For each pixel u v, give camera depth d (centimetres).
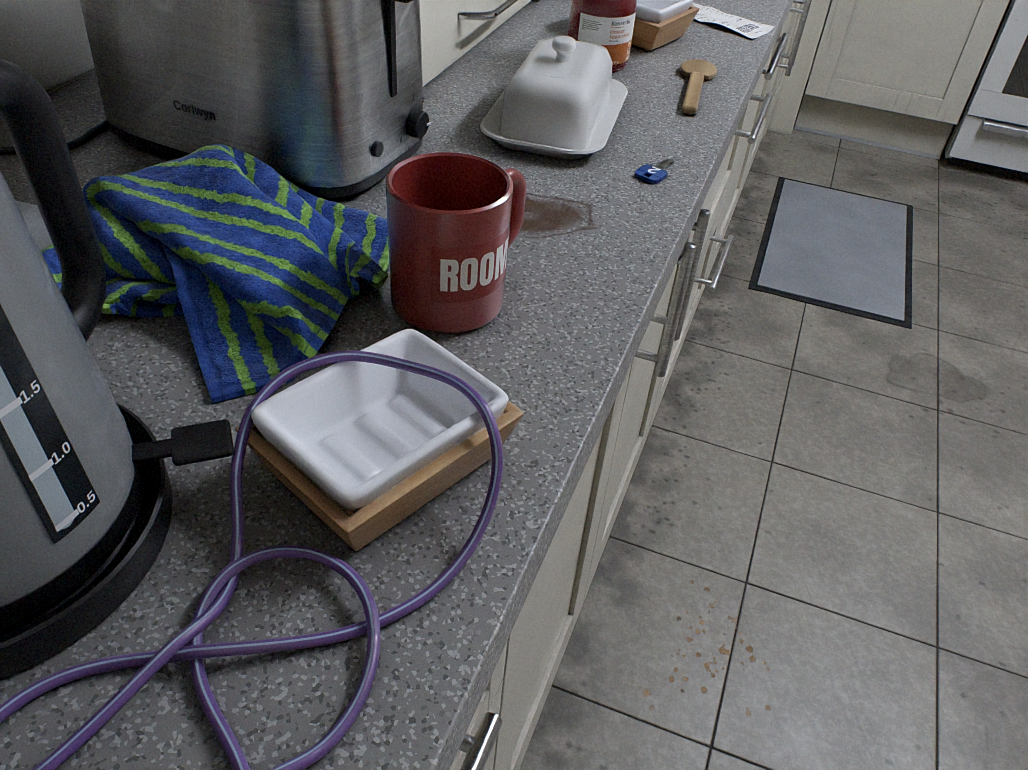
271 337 56.0
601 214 72.5
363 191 72.7
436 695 38.8
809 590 156.2
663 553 160.4
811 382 201.4
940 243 254.6
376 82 67.6
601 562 157.8
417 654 40.2
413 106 74.1
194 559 43.4
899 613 153.7
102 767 35.4
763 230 253.5
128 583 41.0
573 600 120.7
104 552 40.5
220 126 69.1
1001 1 259.4
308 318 55.4
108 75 71.7
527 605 76.7
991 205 275.2
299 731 37.1
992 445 189.0
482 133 82.7
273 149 68.2
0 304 32.5
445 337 58.4
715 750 132.2
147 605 41.3
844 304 225.5
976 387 204.1
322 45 62.4
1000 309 230.1
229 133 69.1
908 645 148.8
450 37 92.0
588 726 133.8
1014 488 179.4
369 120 68.5
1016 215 271.2
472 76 93.2
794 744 133.8
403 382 50.9
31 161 42.0
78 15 83.8
